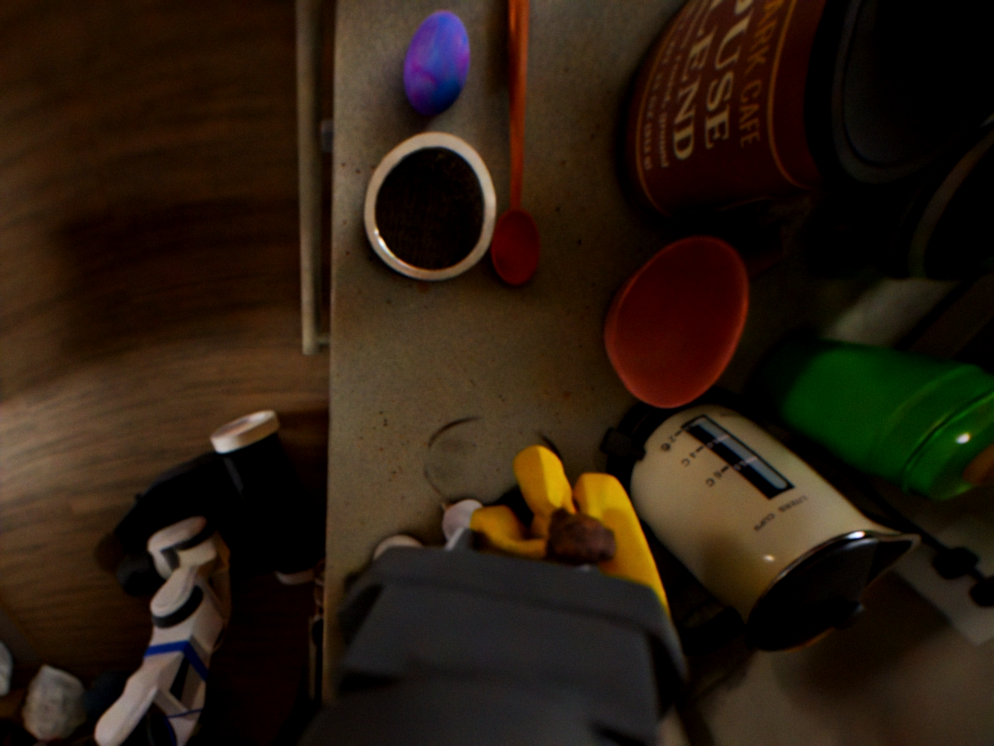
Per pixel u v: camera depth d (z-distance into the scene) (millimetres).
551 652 76
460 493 307
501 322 151
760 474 106
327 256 427
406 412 240
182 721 811
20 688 2187
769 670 268
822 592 96
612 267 89
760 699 287
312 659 1589
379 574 107
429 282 134
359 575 132
